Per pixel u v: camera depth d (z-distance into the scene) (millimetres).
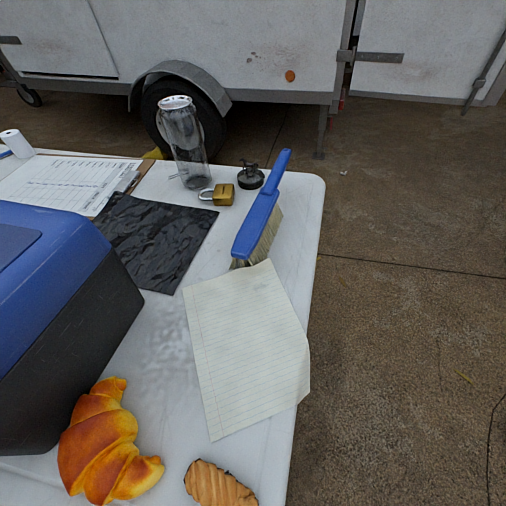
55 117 2656
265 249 448
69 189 597
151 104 1677
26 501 267
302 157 2009
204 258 457
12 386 231
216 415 304
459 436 880
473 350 1052
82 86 1891
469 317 1140
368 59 1407
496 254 1350
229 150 2119
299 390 324
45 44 1711
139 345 362
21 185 614
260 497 260
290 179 594
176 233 494
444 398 950
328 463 846
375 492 801
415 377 996
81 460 248
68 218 268
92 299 297
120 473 249
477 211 1556
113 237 495
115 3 1488
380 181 1780
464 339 1081
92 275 291
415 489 803
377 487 808
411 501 787
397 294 1225
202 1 1395
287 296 401
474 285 1240
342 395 967
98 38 1613
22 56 1804
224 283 420
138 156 2118
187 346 359
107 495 241
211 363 342
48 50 1735
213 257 458
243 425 297
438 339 1084
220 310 390
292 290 410
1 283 219
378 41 1346
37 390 255
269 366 336
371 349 1069
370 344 1082
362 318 1156
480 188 1690
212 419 302
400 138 2134
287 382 324
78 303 280
